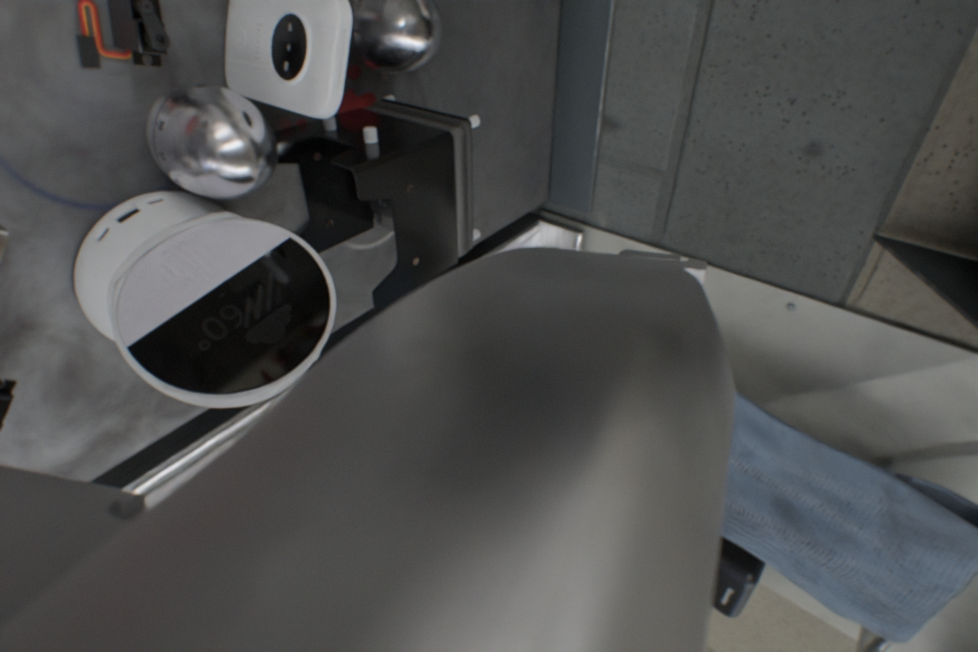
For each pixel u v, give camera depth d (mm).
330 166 403
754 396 652
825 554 590
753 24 478
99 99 281
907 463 573
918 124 440
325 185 406
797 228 536
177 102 273
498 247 659
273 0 284
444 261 400
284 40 281
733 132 531
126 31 262
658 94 559
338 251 446
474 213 574
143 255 287
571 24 559
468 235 413
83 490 62
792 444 559
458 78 481
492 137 550
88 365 325
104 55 273
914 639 673
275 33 284
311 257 314
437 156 352
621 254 124
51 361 309
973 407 508
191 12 299
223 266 297
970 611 608
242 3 299
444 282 58
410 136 349
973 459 530
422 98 456
